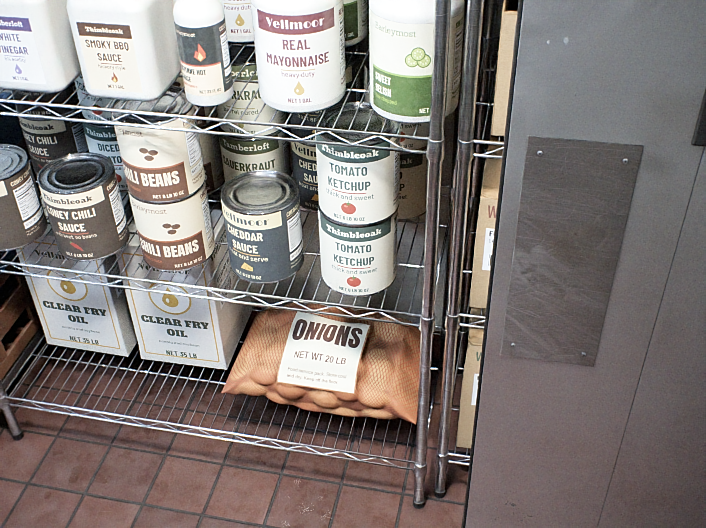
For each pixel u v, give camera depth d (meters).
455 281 1.631
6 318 2.201
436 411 2.283
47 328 2.244
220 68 1.473
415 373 2.083
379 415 2.021
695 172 0.892
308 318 2.111
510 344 1.100
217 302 2.064
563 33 0.829
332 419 2.269
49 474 2.147
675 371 1.071
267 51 1.423
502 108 1.415
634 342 1.056
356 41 1.687
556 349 1.089
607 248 0.975
